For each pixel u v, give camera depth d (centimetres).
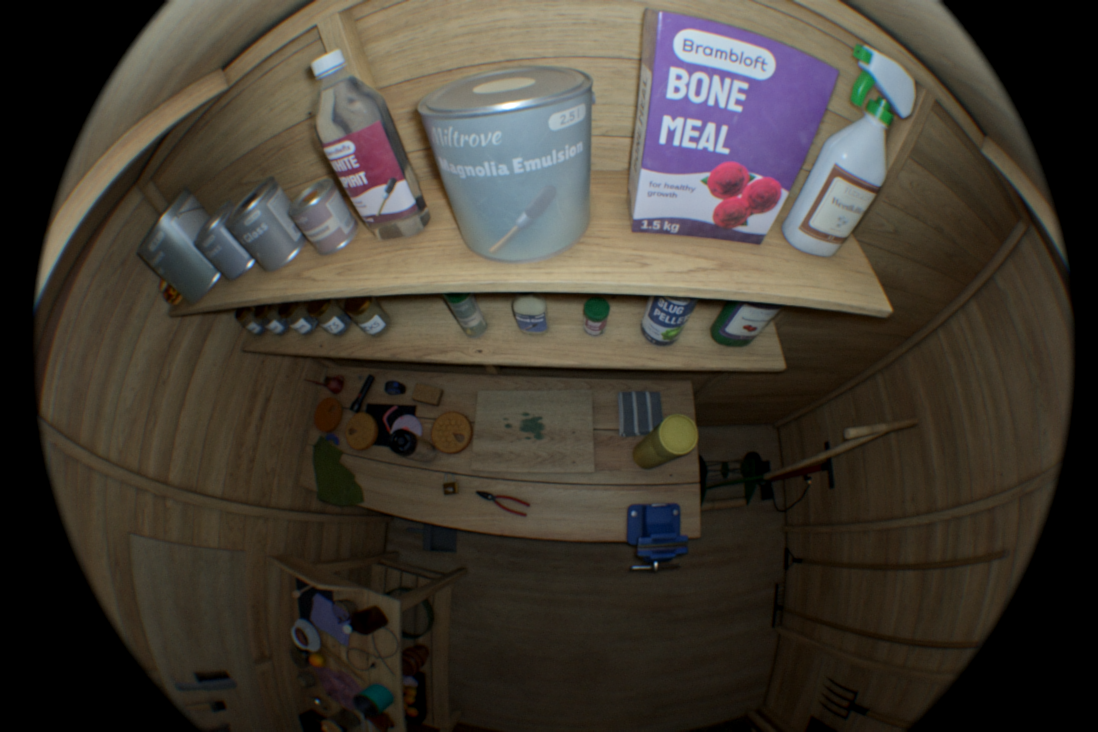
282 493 87.1
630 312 63.8
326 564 92.6
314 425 104.7
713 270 30.2
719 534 149.8
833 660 56.7
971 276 34.4
